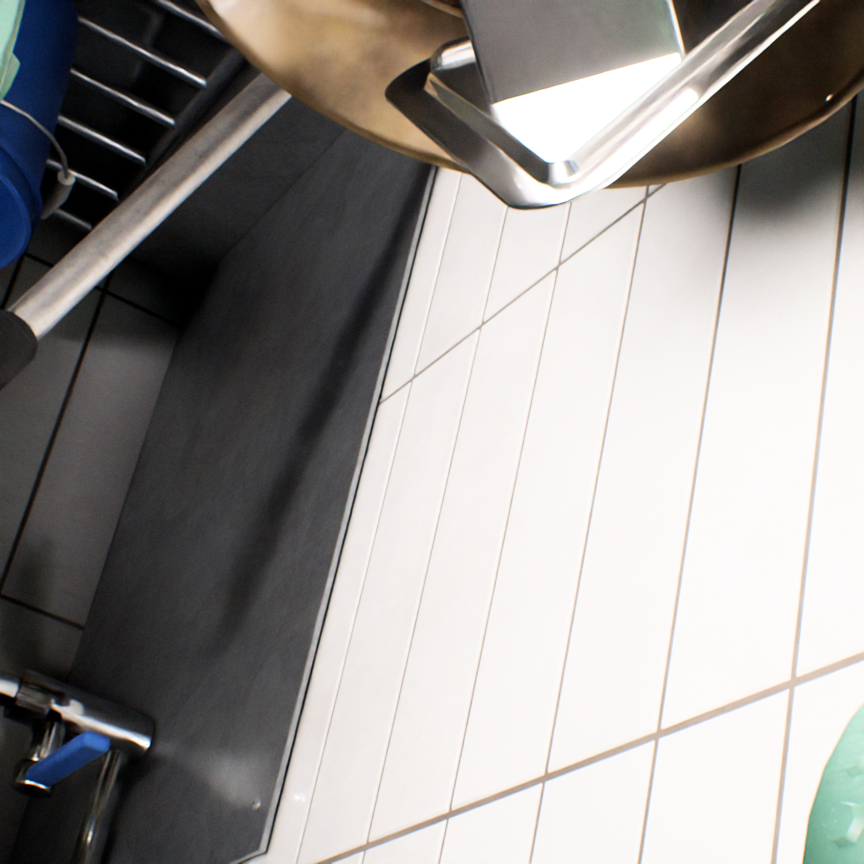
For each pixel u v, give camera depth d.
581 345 0.903
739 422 0.739
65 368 1.598
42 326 0.871
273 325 1.387
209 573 1.265
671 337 0.822
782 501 0.688
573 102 0.180
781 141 0.233
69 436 1.577
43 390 1.580
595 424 0.853
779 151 0.806
